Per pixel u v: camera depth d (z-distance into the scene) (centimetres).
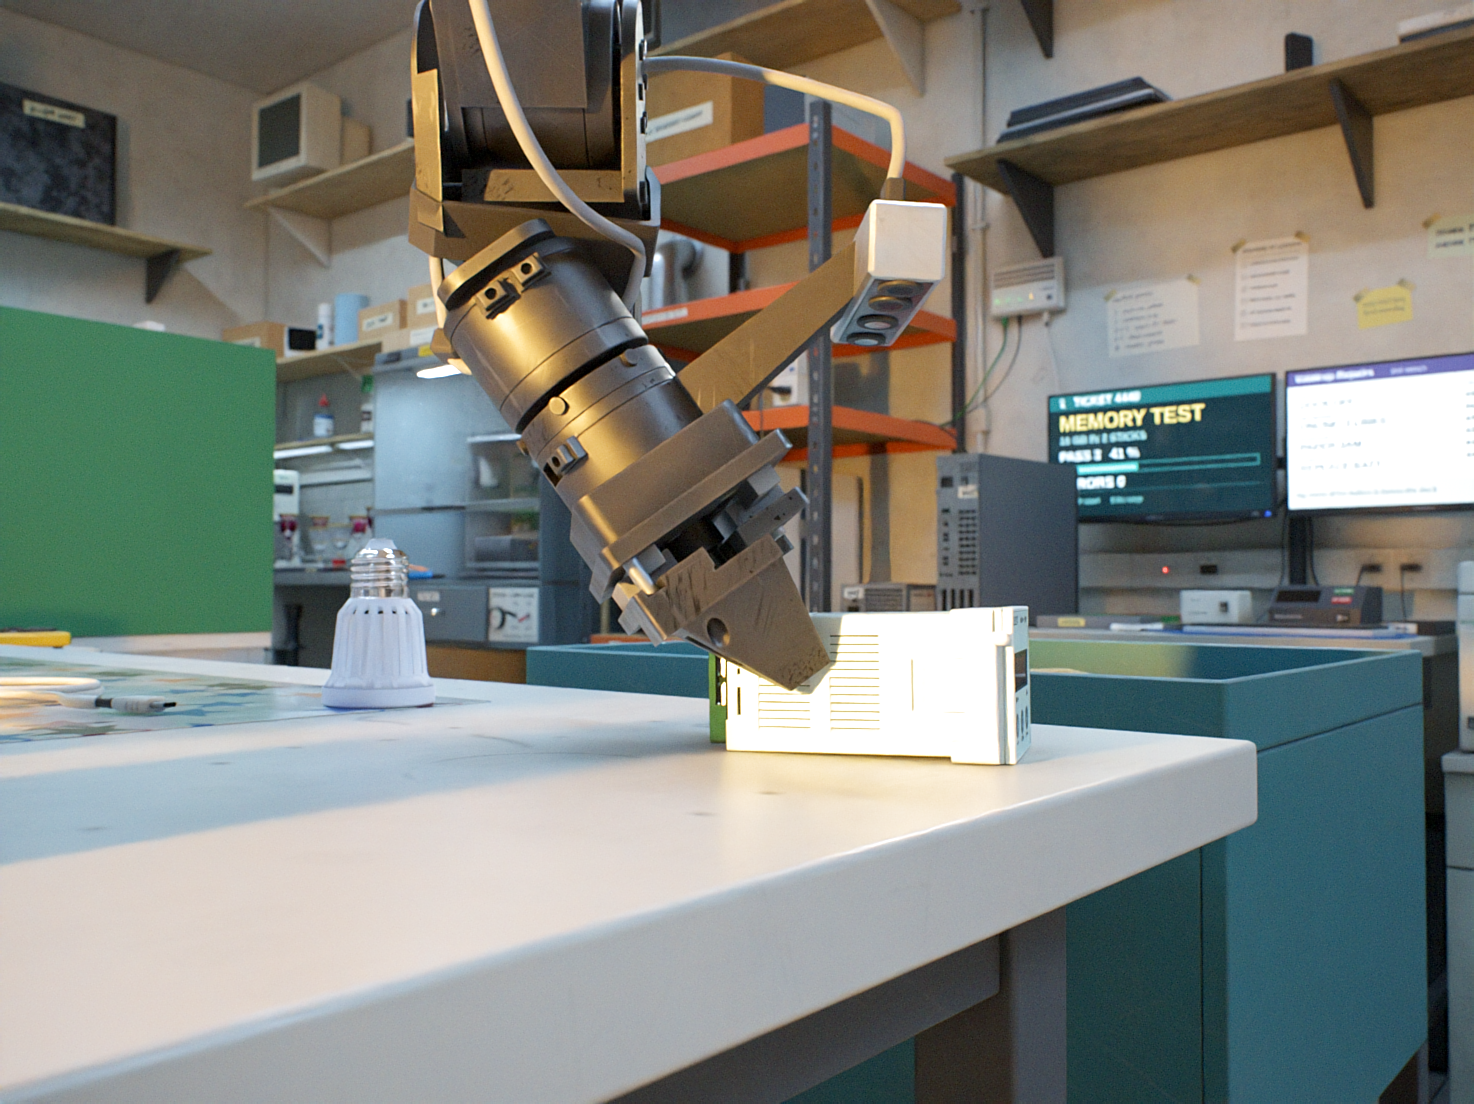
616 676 78.4
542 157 38.0
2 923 20.2
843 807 31.2
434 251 43.3
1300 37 255.1
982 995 40.9
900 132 43.8
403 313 431.1
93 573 252.2
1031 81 307.2
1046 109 276.9
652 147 312.4
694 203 325.4
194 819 29.3
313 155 458.8
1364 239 258.2
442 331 44.1
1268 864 58.5
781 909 24.0
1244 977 55.7
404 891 22.4
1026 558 250.8
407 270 469.3
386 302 477.3
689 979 21.9
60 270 469.7
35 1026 15.5
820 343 268.0
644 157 47.1
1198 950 55.0
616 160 44.1
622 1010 20.7
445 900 21.8
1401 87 242.4
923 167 326.3
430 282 419.1
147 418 261.2
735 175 303.3
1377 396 239.0
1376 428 239.0
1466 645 197.3
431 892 22.4
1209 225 278.6
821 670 41.0
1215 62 278.6
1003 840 30.7
